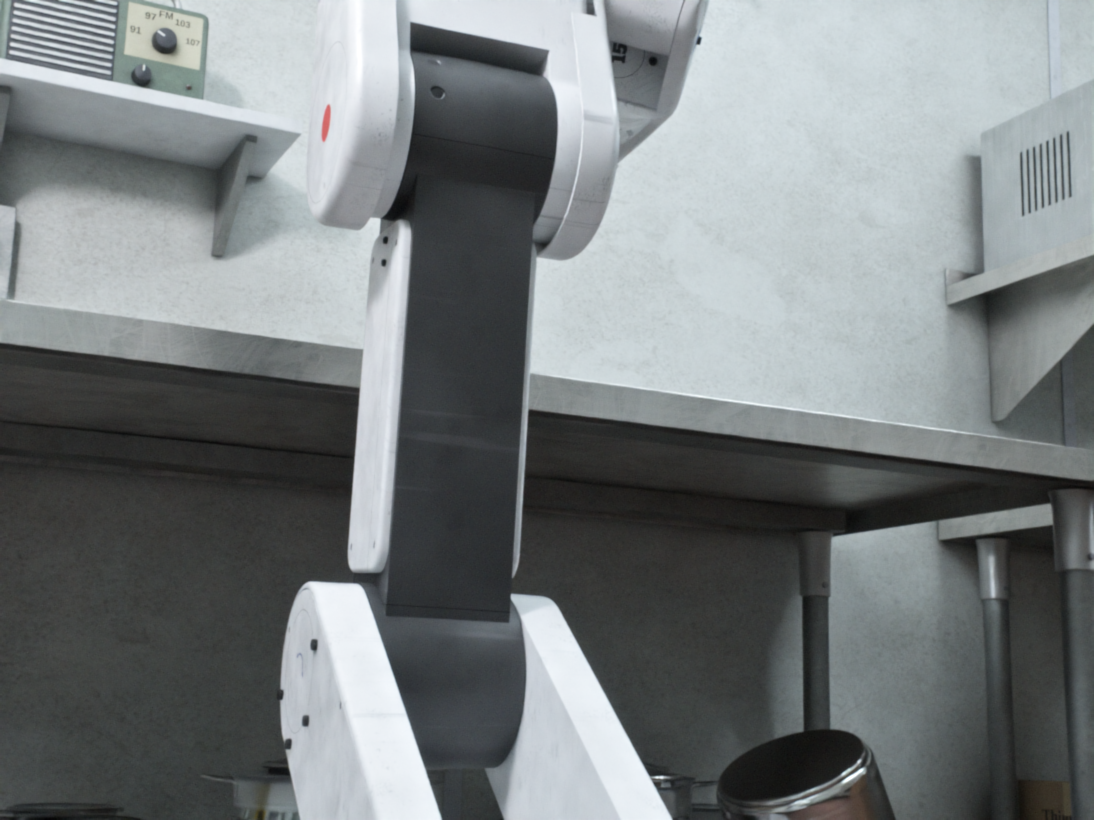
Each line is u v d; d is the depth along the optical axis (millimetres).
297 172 2271
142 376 1481
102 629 2031
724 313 2561
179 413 1840
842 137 2742
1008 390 2741
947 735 2601
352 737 959
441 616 1110
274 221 2241
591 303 2451
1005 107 2930
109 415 1866
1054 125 2664
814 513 2432
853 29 2799
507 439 1145
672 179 2564
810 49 2746
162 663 2056
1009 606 2711
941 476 1904
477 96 1155
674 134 2583
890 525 2379
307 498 2186
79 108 2008
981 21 2943
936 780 2574
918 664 2602
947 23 2904
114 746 2011
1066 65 3022
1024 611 2724
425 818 893
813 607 2417
